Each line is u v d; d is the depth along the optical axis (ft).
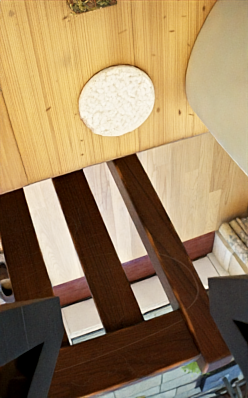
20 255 1.845
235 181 6.277
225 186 6.271
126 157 2.145
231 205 6.670
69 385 1.492
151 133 1.698
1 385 0.262
